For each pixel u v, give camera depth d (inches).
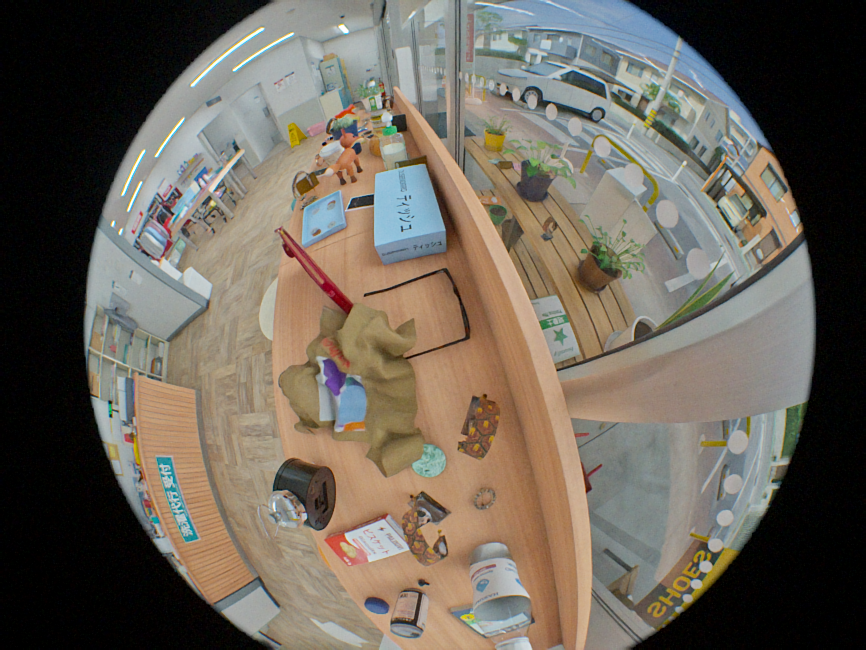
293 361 11.78
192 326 51.48
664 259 58.89
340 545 7.04
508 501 9.05
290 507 4.96
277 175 85.49
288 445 9.90
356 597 5.47
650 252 59.51
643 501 30.47
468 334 11.43
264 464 36.75
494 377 11.46
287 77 45.84
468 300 12.97
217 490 28.51
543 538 7.87
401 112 25.69
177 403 26.96
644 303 51.58
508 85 107.26
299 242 15.22
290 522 4.51
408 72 27.62
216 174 52.45
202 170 57.66
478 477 9.64
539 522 8.36
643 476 33.80
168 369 43.02
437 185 15.76
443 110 104.54
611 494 33.71
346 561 6.55
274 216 68.56
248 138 75.02
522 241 49.60
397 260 13.81
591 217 56.27
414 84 32.19
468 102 109.43
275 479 6.05
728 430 26.98
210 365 45.73
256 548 22.56
